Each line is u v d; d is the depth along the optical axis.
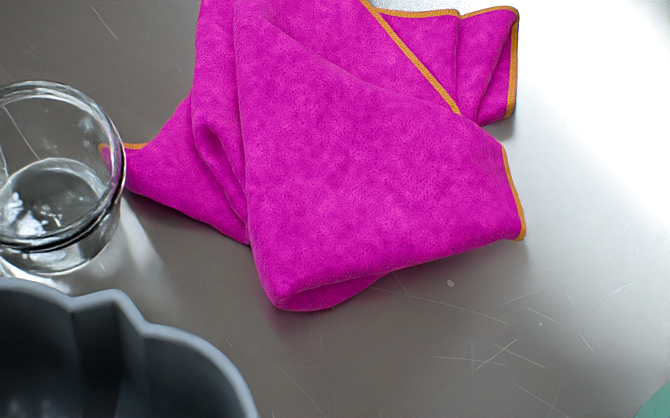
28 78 0.880
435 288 0.839
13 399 0.798
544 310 0.835
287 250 0.810
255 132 0.830
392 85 0.868
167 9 0.897
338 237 0.816
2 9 0.896
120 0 0.898
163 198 0.837
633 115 0.876
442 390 0.819
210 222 0.844
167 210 0.853
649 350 0.828
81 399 0.790
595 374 0.823
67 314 0.732
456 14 0.874
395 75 0.870
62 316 0.738
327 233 0.816
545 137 0.871
